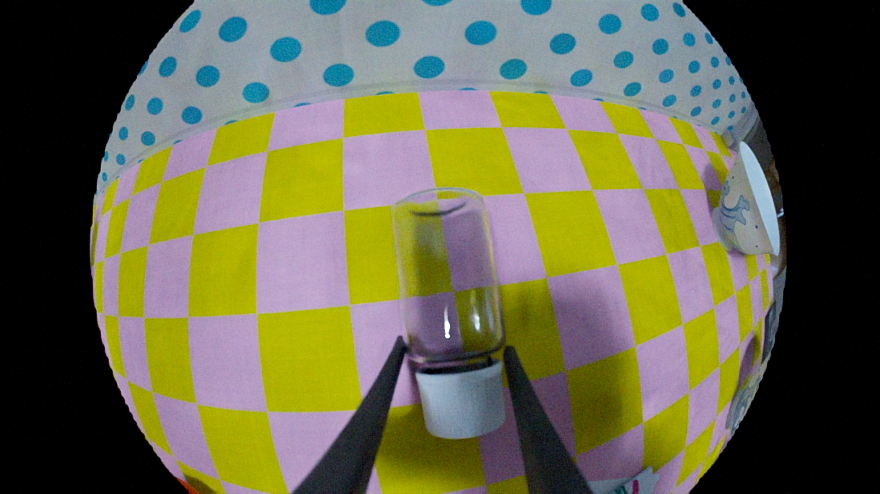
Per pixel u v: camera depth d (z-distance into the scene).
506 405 0.117
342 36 0.121
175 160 0.140
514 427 0.114
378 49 0.134
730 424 0.101
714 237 0.161
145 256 0.118
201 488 0.076
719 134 0.216
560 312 0.132
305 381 0.112
